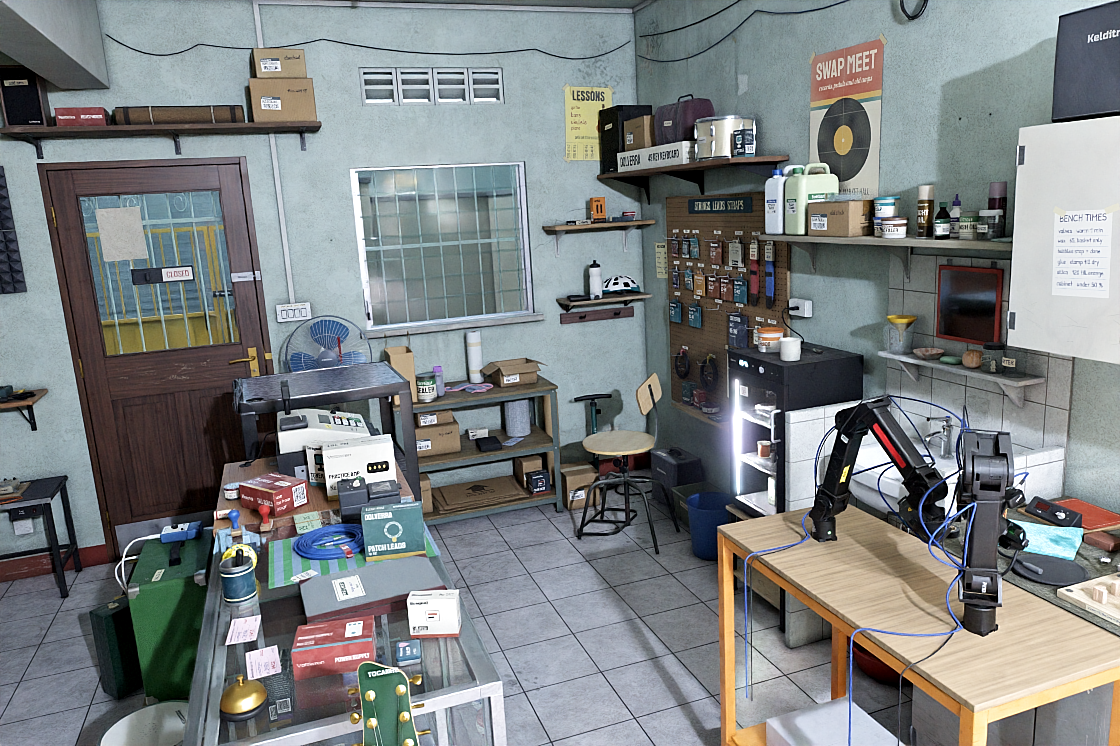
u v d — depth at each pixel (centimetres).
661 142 410.3
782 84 350.6
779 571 202.8
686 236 443.2
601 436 426.2
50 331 402.1
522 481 477.9
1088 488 236.9
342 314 448.8
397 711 117.8
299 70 399.3
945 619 175.4
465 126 454.2
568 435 508.6
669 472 453.7
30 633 359.1
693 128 387.7
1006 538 187.9
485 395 436.2
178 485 435.6
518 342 486.8
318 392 325.3
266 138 420.5
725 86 393.1
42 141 387.4
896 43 286.3
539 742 267.3
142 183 404.9
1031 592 188.2
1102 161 189.5
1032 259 210.1
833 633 251.8
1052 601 183.6
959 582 170.7
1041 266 207.9
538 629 338.2
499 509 451.5
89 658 335.4
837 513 215.4
